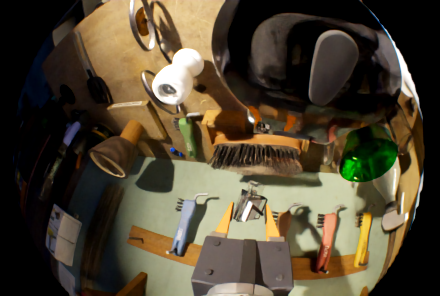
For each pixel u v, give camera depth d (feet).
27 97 6.692
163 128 1.672
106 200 1.776
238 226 1.519
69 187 2.194
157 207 1.751
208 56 1.017
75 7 0.812
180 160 2.070
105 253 1.483
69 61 1.133
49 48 3.615
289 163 1.135
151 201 1.802
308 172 1.694
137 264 1.403
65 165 2.523
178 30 0.900
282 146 1.215
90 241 1.442
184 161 2.040
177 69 0.785
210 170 1.913
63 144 1.443
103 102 1.462
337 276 0.990
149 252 1.473
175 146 1.866
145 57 1.084
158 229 1.607
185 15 0.815
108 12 0.777
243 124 1.334
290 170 1.201
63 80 1.345
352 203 1.391
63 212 1.458
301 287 1.075
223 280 0.415
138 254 1.467
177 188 1.849
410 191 0.907
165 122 1.597
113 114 1.560
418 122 0.744
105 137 1.794
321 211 1.436
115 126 1.821
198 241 1.491
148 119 1.517
